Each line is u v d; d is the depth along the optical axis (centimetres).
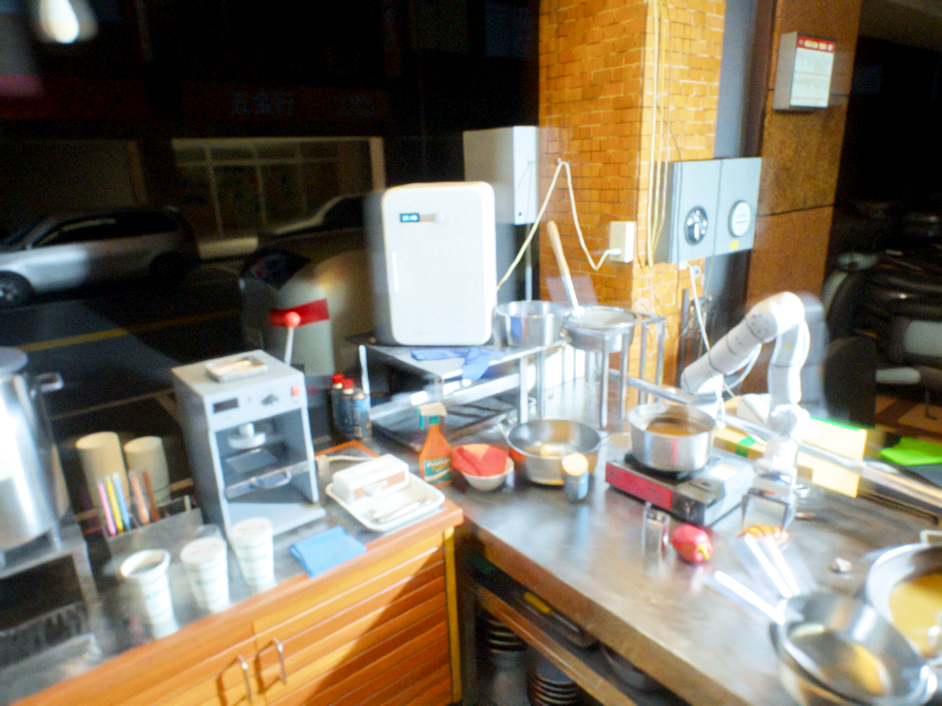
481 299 213.8
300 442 168.9
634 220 266.7
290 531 165.0
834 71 342.9
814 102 320.5
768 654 123.9
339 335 502.7
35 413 131.2
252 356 168.2
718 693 118.7
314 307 491.5
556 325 217.8
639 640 132.4
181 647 129.3
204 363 170.7
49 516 134.4
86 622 133.8
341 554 153.1
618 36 253.0
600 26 258.5
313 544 157.6
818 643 116.5
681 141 274.4
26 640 129.3
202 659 135.2
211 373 158.5
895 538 158.9
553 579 151.2
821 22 322.5
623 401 232.9
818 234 375.4
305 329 495.7
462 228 206.9
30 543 137.6
